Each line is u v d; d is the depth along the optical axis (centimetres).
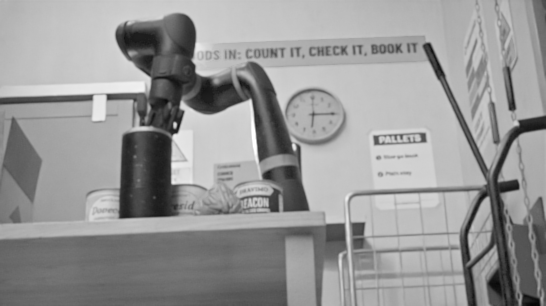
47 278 168.5
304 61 414.4
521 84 285.2
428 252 378.7
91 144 389.9
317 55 415.8
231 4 426.8
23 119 394.2
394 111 405.3
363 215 356.6
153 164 155.4
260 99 219.5
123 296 183.7
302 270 148.4
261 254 161.2
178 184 163.1
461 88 386.0
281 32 421.0
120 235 147.2
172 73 180.9
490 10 324.3
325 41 418.9
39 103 404.1
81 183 382.5
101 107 396.3
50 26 420.3
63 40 417.4
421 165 394.6
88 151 388.6
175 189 162.9
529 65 274.7
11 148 181.5
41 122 393.8
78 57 413.9
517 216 297.9
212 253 159.1
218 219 148.0
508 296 161.5
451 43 405.1
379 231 382.1
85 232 146.7
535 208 270.9
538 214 267.8
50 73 410.3
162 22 186.9
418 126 402.4
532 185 277.3
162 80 182.4
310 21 423.7
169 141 160.3
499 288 277.0
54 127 392.9
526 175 284.0
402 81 411.5
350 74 412.6
